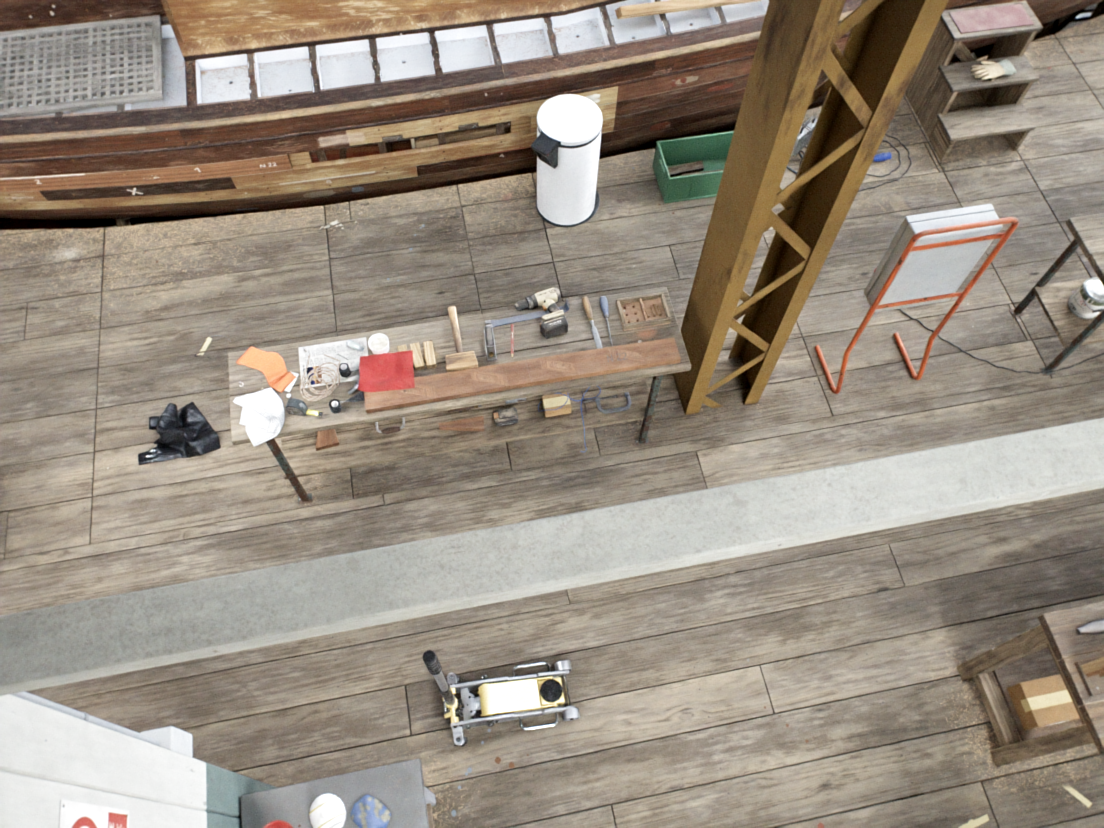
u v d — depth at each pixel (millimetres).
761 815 3777
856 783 3845
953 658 4107
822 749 3907
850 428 4654
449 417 4328
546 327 3912
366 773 3006
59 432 4540
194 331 4841
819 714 3976
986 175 5502
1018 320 4999
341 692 3974
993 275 5142
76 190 4932
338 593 1399
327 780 2993
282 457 3941
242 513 4358
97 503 4365
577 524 1461
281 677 3998
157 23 5089
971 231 3785
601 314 4042
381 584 1407
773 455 4571
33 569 4204
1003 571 4308
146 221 7767
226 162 4901
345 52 5198
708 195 5348
